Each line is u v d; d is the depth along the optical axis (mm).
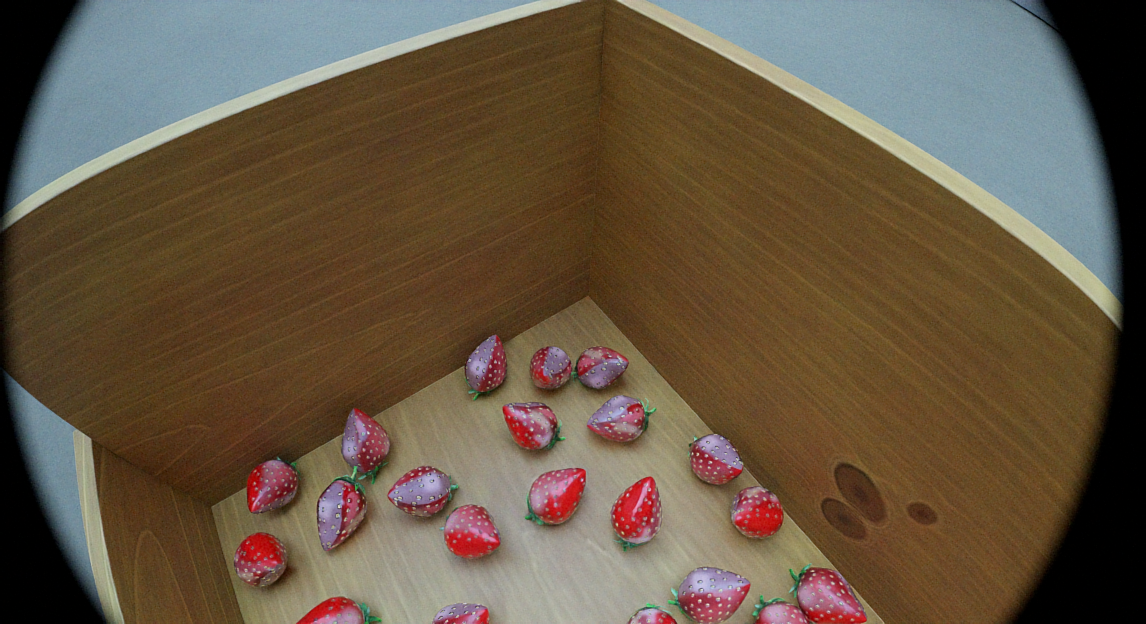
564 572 291
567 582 287
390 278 276
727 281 257
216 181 184
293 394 291
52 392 190
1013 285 135
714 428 341
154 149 162
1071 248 483
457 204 269
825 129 170
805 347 229
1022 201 531
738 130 204
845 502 252
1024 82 731
